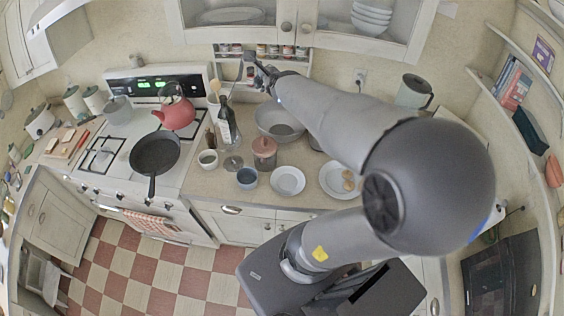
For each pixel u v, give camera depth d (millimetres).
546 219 371
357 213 159
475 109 986
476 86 903
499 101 626
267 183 881
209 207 965
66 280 1145
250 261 505
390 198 111
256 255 515
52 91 1171
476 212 81
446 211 86
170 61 1032
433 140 98
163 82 1051
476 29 654
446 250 95
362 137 150
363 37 575
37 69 640
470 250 667
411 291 258
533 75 461
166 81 1046
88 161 929
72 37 696
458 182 84
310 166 941
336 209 813
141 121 1116
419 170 97
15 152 808
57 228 1042
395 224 106
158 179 886
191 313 1219
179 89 1062
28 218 745
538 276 269
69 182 1055
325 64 995
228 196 837
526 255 357
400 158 108
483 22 606
